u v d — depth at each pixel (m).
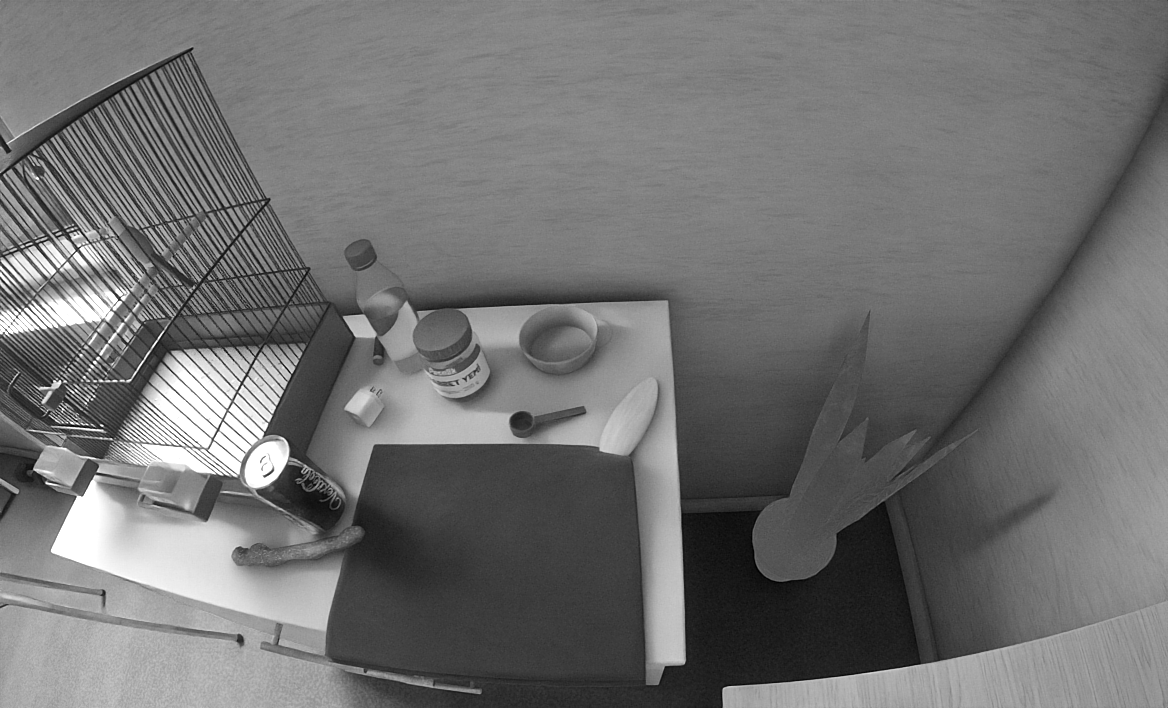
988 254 0.594
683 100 0.473
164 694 0.954
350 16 0.393
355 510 0.490
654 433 0.539
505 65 0.446
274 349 0.661
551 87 0.465
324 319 0.598
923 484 1.062
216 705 0.953
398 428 0.566
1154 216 0.417
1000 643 0.703
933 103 0.442
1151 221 0.423
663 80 0.456
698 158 0.526
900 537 1.137
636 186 0.559
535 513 0.481
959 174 0.505
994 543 0.769
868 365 0.801
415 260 0.652
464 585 0.435
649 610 0.416
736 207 0.575
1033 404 0.686
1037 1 0.332
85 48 0.360
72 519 0.488
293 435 0.526
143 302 0.553
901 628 1.020
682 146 0.515
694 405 0.908
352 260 0.486
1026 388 0.705
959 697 0.354
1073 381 0.590
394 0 0.386
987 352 0.760
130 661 1.003
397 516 0.485
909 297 0.672
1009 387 0.753
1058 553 0.596
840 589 1.108
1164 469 0.414
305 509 0.437
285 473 0.404
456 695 1.010
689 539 1.240
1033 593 0.640
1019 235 0.562
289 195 0.560
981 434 0.838
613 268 0.659
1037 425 0.674
